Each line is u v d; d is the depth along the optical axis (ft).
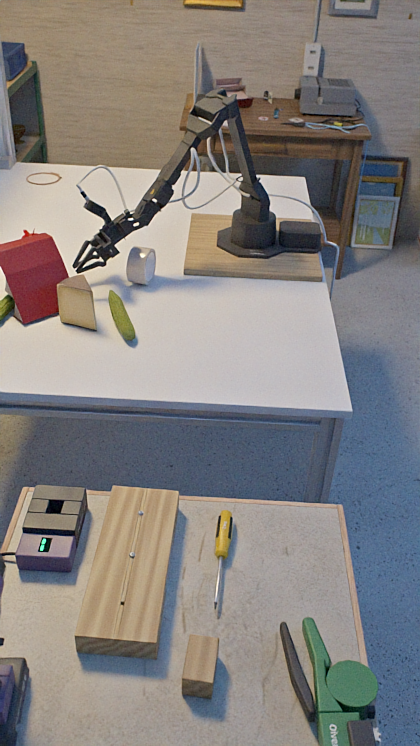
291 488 7.881
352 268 12.384
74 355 4.949
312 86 11.075
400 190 12.640
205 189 7.629
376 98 11.984
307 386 4.757
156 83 11.978
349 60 11.638
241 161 5.892
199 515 4.057
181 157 5.456
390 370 9.854
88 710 3.095
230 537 3.833
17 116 12.408
